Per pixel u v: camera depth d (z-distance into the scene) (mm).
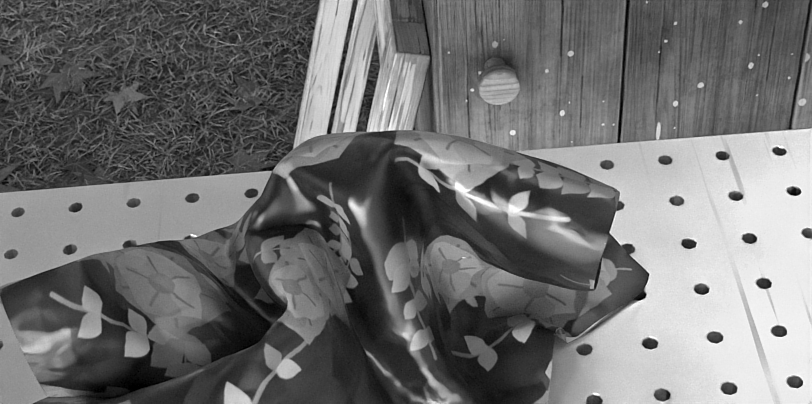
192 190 637
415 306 529
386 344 535
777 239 600
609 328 570
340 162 520
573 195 513
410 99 1209
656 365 556
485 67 1139
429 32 1185
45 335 494
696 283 585
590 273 517
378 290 524
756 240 603
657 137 1209
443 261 563
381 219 515
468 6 1102
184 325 528
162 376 514
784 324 567
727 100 1188
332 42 1663
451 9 1102
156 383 514
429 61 1186
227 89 2109
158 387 484
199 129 2037
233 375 476
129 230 620
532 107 1175
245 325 546
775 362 554
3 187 1980
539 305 578
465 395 533
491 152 522
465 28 1116
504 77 1113
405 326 528
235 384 475
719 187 624
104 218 626
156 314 524
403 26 1203
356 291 535
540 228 513
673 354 559
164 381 515
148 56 2177
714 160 636
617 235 606
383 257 519
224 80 2129
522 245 520
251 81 2121
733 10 1126
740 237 602
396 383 539
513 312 575
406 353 532
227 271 595
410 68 1187
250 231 527
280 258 510
